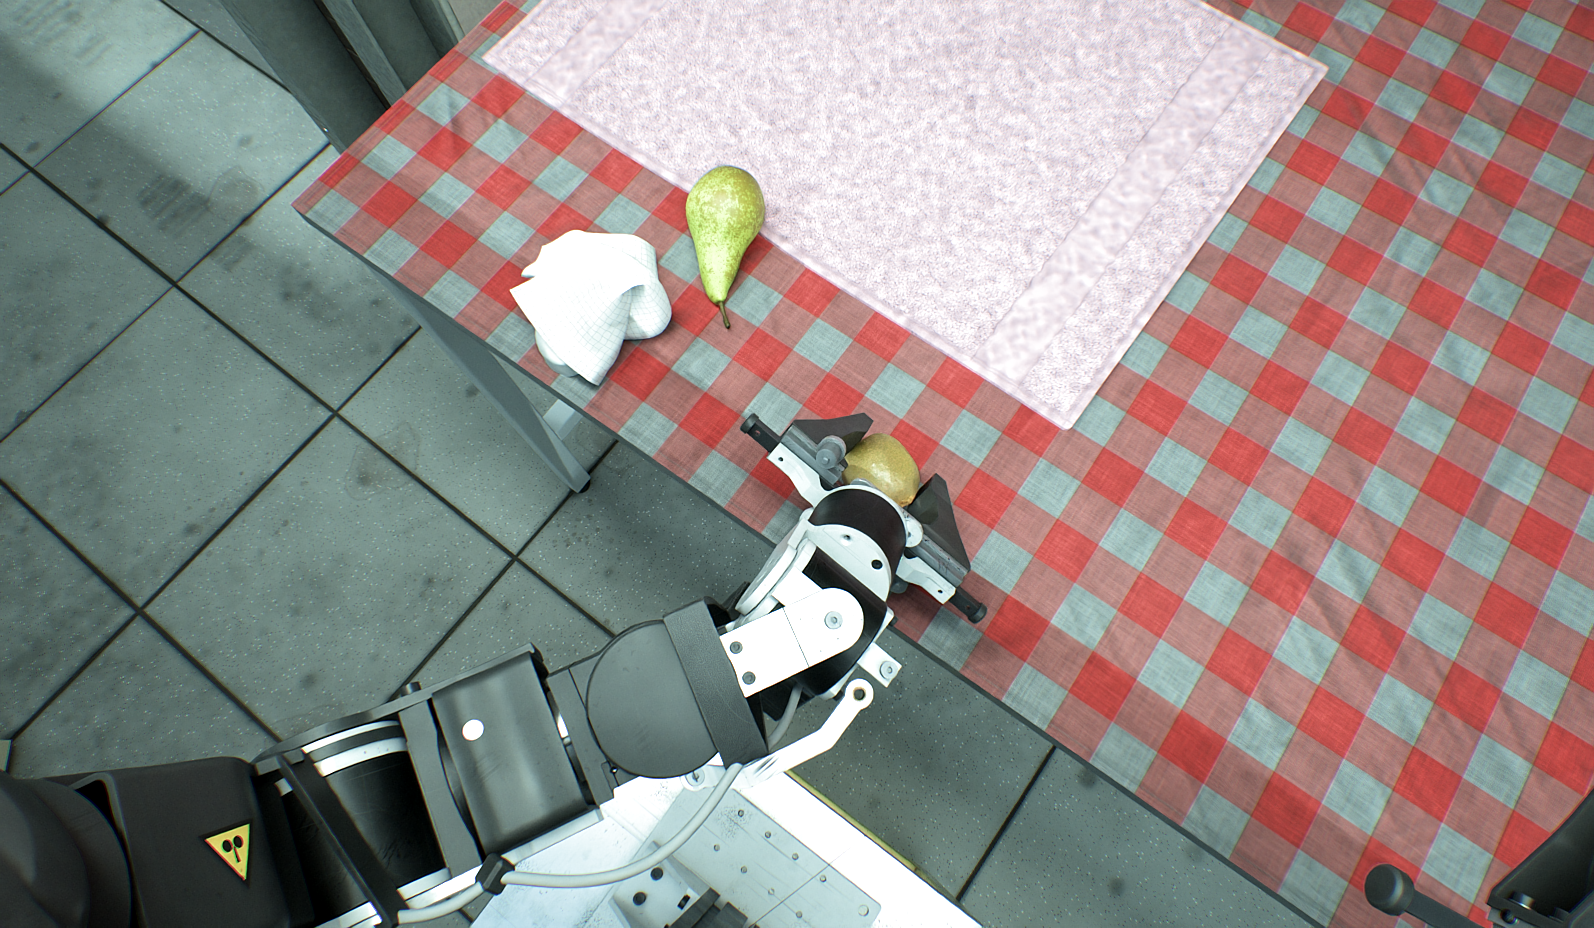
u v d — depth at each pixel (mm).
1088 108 737
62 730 1323
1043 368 660
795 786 838
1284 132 731
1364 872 549
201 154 1663
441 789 383
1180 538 620
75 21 1776
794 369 668
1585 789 563
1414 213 704
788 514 630
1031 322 673
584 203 719
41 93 1718
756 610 415
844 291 689
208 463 1460
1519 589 605
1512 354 662
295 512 1430
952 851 1249
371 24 960
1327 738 575
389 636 1362
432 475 1446
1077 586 610
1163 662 593
